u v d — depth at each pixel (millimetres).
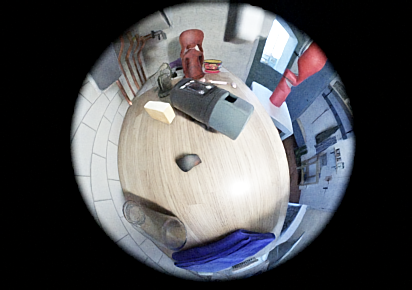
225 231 101
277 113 378
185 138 185
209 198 143
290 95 850
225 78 295
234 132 108
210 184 154
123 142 162
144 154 162
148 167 152
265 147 190
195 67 226
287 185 149
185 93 108
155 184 140
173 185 146
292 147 1227
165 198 131
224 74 314
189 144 181
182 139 184
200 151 177
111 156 92
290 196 796
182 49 113
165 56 259
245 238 52
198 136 189
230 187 154
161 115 163
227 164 171
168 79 191
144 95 248
